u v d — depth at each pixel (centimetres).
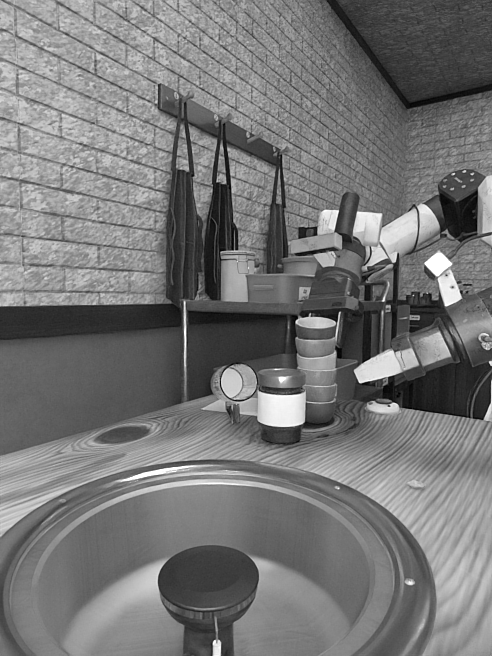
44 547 39.3
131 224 136.4
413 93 355.4
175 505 53.0
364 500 46.7
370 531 42.5
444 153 361.8
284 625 45.5
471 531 42.0
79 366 123.8
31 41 107.8
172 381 155.3
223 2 167.0
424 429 73.9
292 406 64.6
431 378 332.8
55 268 116.4
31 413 112.8
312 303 81.5
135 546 50.5
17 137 106.8
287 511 51.3
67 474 54.2
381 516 43.4
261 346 203.0
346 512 46.2
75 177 119.5
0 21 101.5
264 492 52.8
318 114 238.1
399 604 31.3
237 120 178.4
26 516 42.7
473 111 348.1
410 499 48.4
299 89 219.3
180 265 146.1
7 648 26.9
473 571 35.9
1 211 104.0
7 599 31.9
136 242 138.4
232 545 54.1
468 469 57.0
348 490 49.0
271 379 64.5
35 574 35.7
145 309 140.3
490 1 243.7
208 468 56.0
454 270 363.2
